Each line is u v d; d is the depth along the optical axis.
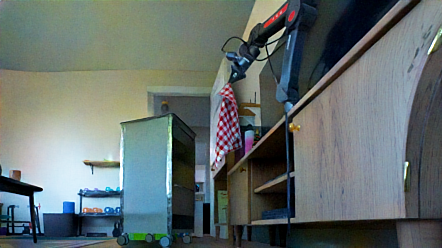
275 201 1.363
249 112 2.469
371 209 0.488
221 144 1.161
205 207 4.997
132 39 2.970
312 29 0.994
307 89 1.033
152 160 1.733
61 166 3.548
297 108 0.775
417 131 0.421
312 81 0.989
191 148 2.020
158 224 1.700
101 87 3.604
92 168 3.559
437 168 0.418
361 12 0.780
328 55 0.883
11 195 3.507
